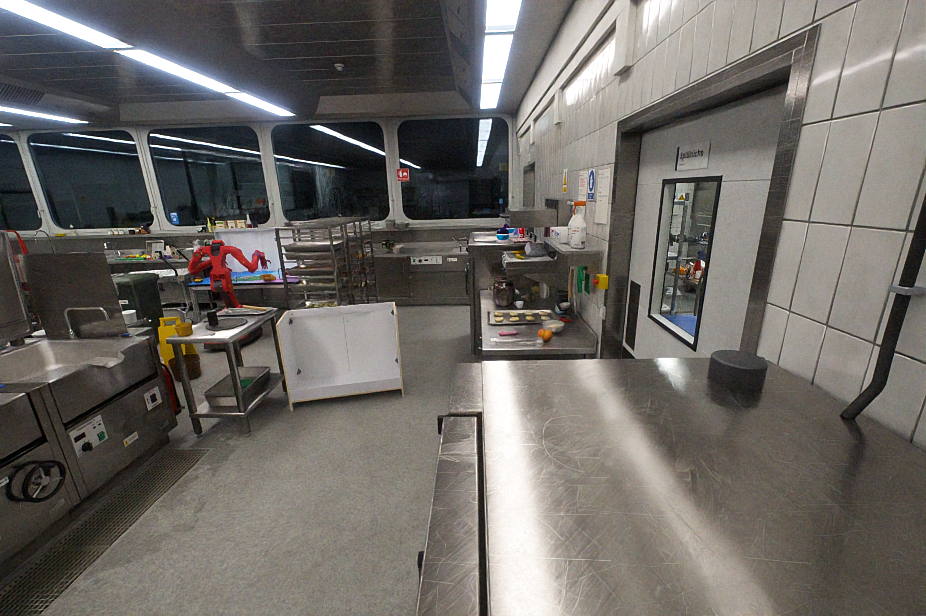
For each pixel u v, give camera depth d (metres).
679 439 0.653
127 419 2.673
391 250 6.841
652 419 0.711
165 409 2.997
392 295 6.640
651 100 1.642
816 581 0.415
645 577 0.425
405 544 2.180
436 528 0.509
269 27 3.580
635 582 0.420
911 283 0.651
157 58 3.469
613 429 0.685
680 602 0.398
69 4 2.557
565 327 2.815
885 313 0.717
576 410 0.747
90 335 2.917
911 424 0.677
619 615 0.388
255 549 2.177
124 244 7.176
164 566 2.092
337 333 3.882
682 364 0.925
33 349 2.778
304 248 4.039
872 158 0.735
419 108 6.336
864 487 0.540
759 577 0.421
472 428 0.721
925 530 0.472
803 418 0.701
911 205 0.671
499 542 0.472
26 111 5.317
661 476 0.572
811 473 0.569
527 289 3.912
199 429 3.200
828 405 0.739
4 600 1.945
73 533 2.339
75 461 2.324
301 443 3.096
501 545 0.468
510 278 3.376
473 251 3.879
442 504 0.548
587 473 0.582
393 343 4.036
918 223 0.633
